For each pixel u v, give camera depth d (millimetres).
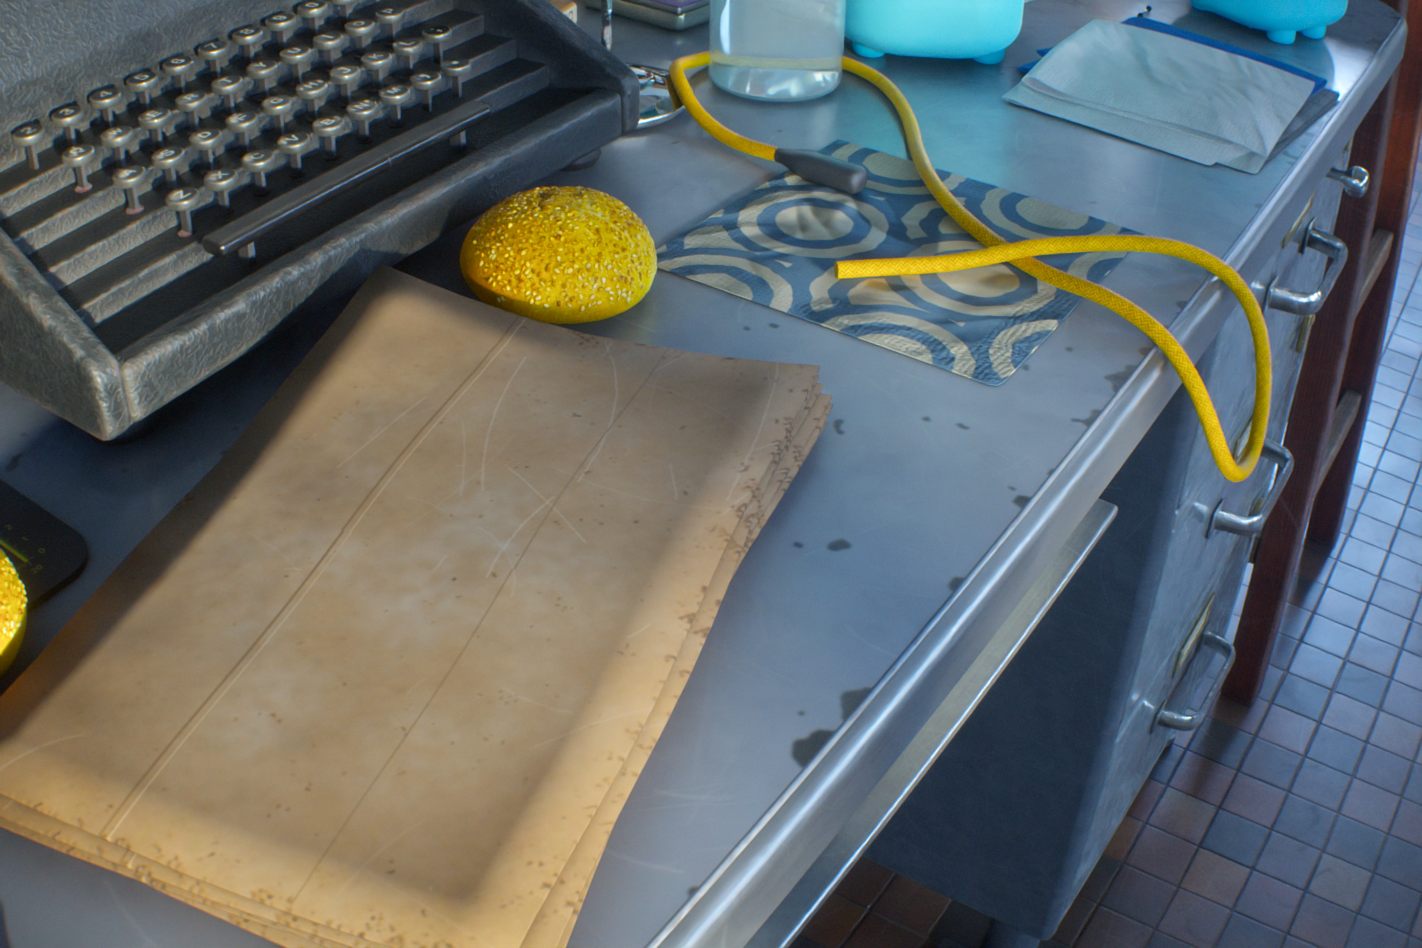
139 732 349
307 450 450
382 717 359
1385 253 1373
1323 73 823
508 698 366
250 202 540
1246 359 885
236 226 509
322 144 578
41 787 331
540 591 397
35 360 461
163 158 516
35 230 489
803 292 569
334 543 413
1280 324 970
